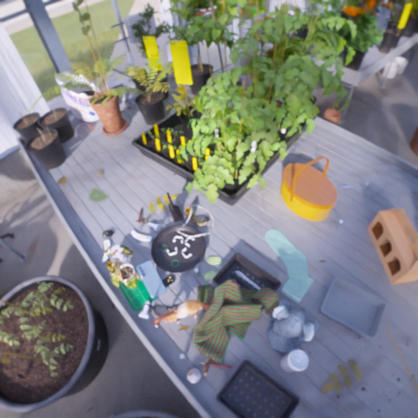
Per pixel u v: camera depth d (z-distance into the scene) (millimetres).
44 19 1790
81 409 1386
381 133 2666
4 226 2377
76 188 1493
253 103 1020
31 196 2597
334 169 1383
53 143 1513
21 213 2460
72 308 1433
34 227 2324
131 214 1326
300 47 1152
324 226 1168
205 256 1139
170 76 2181
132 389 1449
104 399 1419
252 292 1005
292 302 976
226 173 973
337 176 1345
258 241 1158
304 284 1011
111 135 1778
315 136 1570
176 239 1203
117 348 1611
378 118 2843
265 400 779
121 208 1358
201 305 905
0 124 1957
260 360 861
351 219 1173
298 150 1498
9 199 2584
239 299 945
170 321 889
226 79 967
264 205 1276
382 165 1366
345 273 1019
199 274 1094
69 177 1562
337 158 1429
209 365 862
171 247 1180
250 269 1074
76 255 2088
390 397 725
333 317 870
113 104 1605
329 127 1574
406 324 858
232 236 1187
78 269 2004
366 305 923
